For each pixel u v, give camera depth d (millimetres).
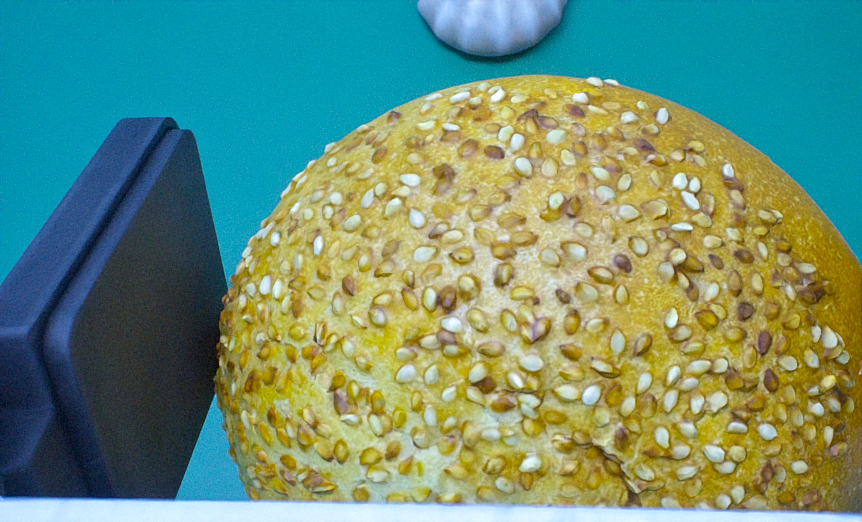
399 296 97
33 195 320
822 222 107
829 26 330
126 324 94
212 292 119
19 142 327
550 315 95
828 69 324
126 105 330
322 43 336
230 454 116
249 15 341
